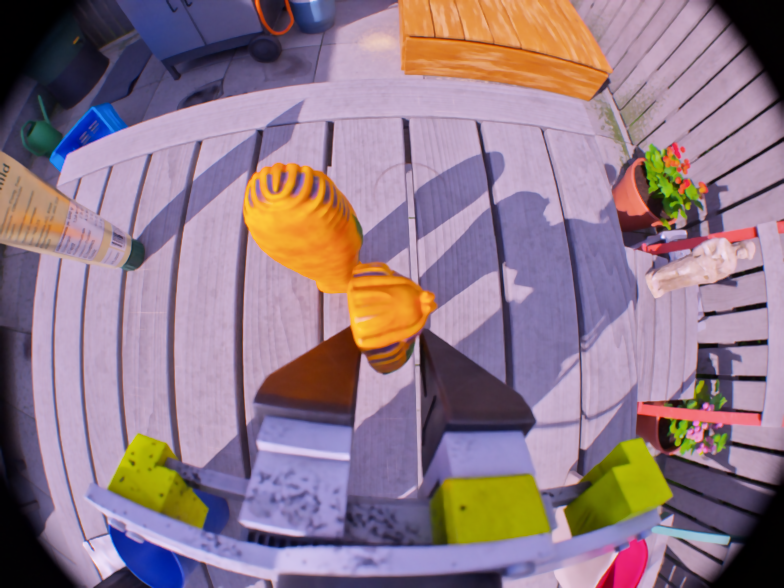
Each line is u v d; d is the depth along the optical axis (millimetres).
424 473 86
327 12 1094
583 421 230
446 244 249
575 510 70
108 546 175
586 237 253
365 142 264
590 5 1027
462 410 75
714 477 564
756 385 487
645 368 492
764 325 483
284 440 64
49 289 234
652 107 887
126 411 217
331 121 274
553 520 57
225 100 274
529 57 982
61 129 1147
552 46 941
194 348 230
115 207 252
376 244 248
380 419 225
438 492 57
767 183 430
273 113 270
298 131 266
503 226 253
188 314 235
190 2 731
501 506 50
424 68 1112
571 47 949
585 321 240
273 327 235
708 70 526
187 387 224
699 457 667
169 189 255
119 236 204
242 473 214
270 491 56
